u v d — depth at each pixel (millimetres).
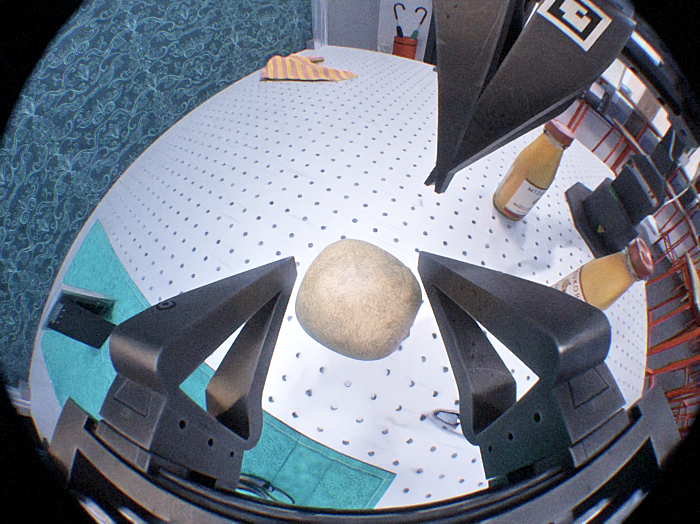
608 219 237
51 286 189
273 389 186
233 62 423
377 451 164
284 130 349
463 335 71
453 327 73
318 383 192
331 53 573
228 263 240
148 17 142
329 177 298
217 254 244
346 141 335
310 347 206
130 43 154
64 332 110
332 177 299
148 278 225
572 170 368
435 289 85
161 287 222
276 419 170
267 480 140
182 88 348
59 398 102
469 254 255
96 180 258
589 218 280
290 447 159
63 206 192
